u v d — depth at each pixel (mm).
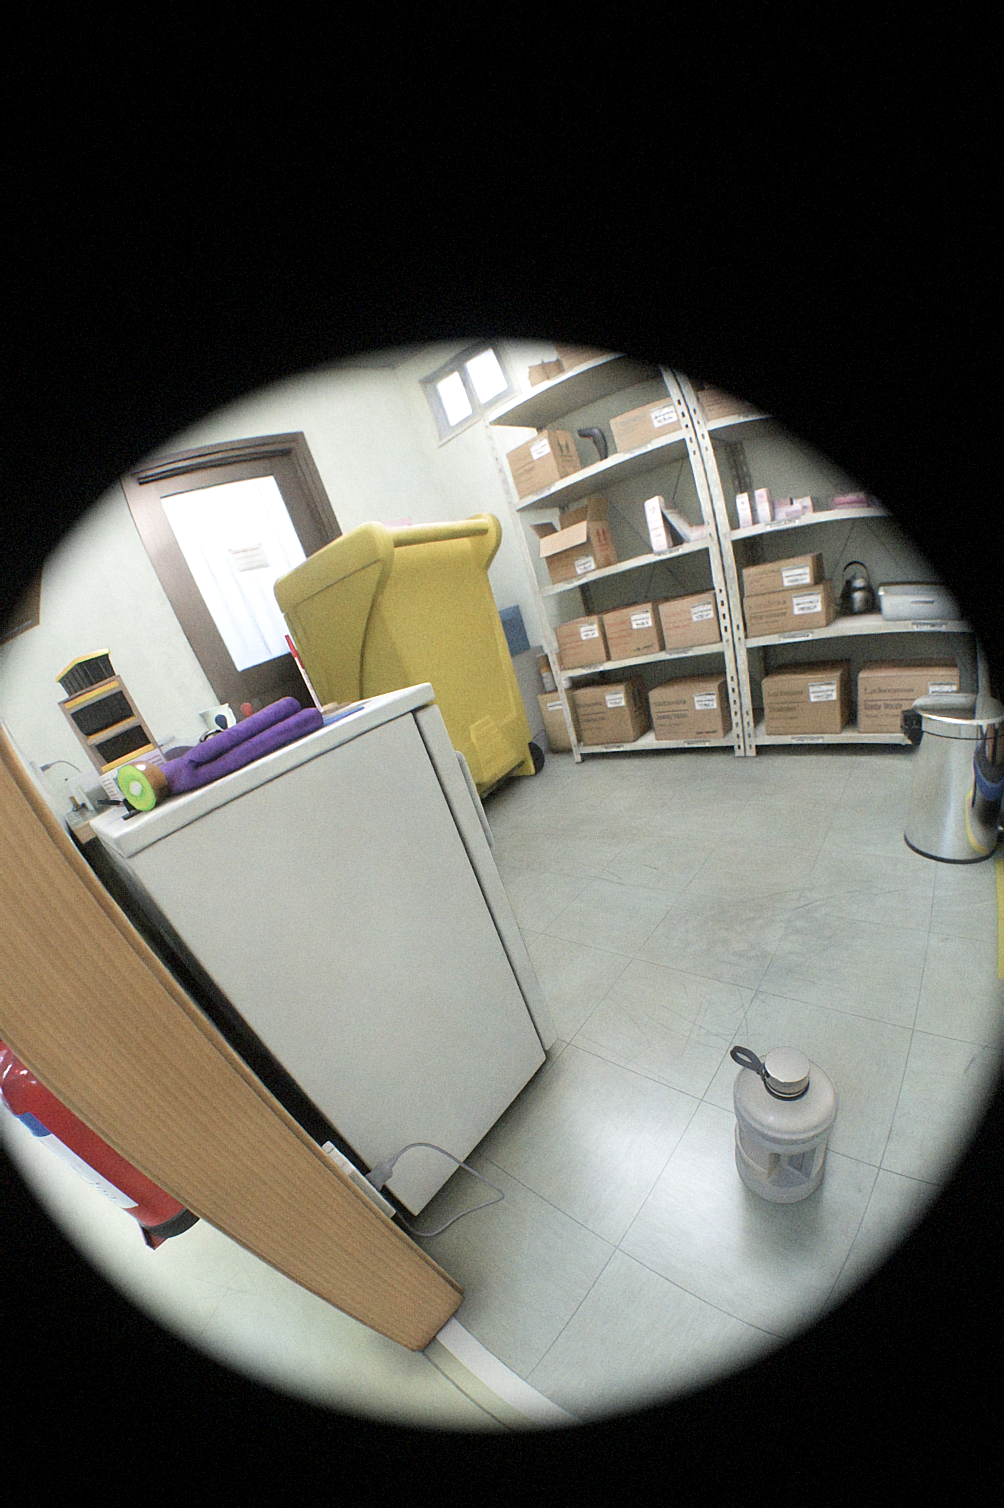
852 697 1963
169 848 468
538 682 2874
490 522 1973
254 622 2178
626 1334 576
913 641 1671
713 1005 1014
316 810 576
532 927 1472
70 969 303
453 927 762
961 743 942
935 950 911
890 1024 822
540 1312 636
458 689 2107
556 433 1774
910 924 994
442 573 1964
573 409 1924
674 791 1961
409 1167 767
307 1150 457
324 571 1703
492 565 2769
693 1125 810
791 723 1830
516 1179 831
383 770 633
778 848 1405
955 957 875
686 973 1117
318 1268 482
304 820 567
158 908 490
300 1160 453
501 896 832
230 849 512
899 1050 774
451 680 2067
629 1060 969
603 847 1754
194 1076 373
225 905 516
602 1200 753
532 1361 580
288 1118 447
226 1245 863
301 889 576
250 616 2160
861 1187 622
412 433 2485
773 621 1662
